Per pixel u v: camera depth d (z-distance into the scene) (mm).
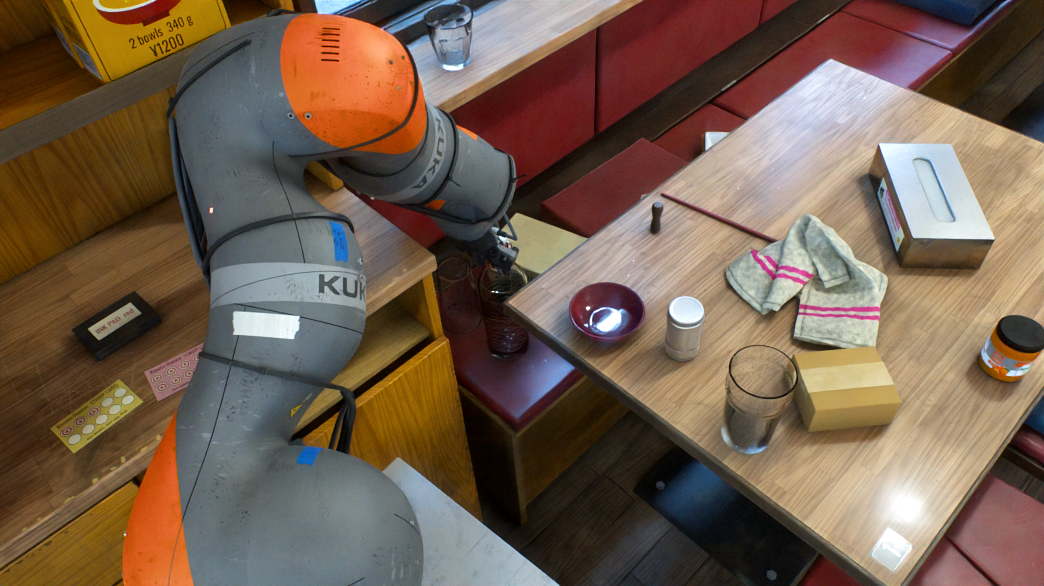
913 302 1272
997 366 1148
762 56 2273
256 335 652
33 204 1089
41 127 860
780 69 2217
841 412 1087
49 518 866
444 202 1087
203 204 707
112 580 988
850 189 1461
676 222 1423
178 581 614
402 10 1483
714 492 1814
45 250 1134
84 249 1151
